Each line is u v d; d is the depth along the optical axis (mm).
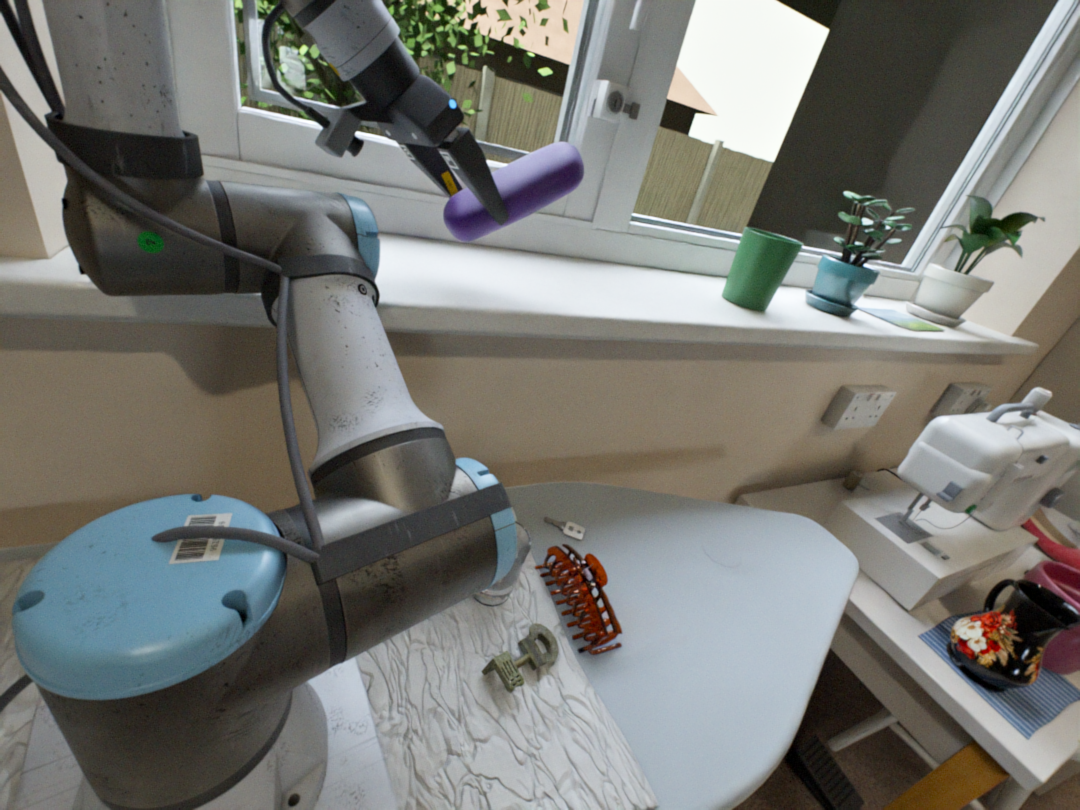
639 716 401
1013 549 850
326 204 341
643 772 365
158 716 182
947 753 680
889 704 747
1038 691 686
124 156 253
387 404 298
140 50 245
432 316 460
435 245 655
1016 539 879
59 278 337
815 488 1042
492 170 667
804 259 1028
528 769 348
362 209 358
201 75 498
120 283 279
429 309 456
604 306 582
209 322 388
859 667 786
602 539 574
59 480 445
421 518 261
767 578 579
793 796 1187
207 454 489
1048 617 605
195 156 283
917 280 1247
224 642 186
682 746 388
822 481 1076
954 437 711
